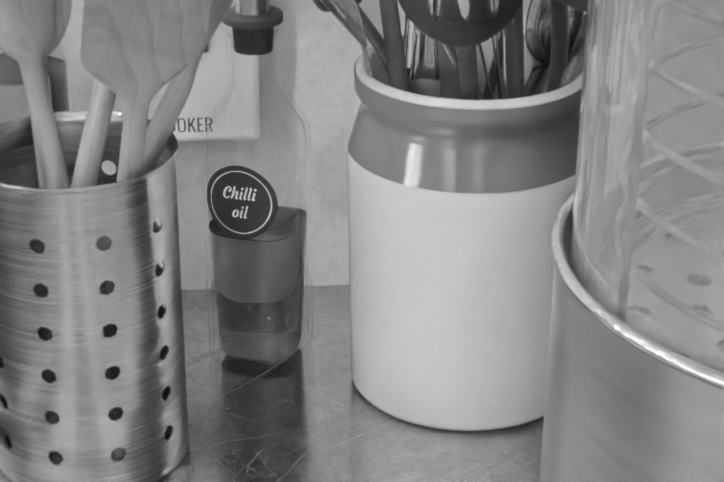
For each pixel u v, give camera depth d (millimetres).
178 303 852
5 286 811
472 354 888
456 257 865
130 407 837
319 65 1013
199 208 1046
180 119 980
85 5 718
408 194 860
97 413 831
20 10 834
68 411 829
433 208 857
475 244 861
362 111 890
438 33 815
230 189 924
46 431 836
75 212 786
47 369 845
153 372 840
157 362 841
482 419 906
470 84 849
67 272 798
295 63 1012
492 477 871
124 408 836
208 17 750
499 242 862
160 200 813
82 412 829
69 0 867
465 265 867
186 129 984
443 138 847
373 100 863
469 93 854
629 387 486
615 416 494
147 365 836
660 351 469
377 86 860
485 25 809
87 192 782
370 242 891
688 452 473
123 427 840
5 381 837
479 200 851
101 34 732
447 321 882
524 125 843
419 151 854
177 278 846
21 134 862
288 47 1007
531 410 914
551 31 870
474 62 838
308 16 1000
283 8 997
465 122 838
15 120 860
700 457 470
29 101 841
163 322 837
